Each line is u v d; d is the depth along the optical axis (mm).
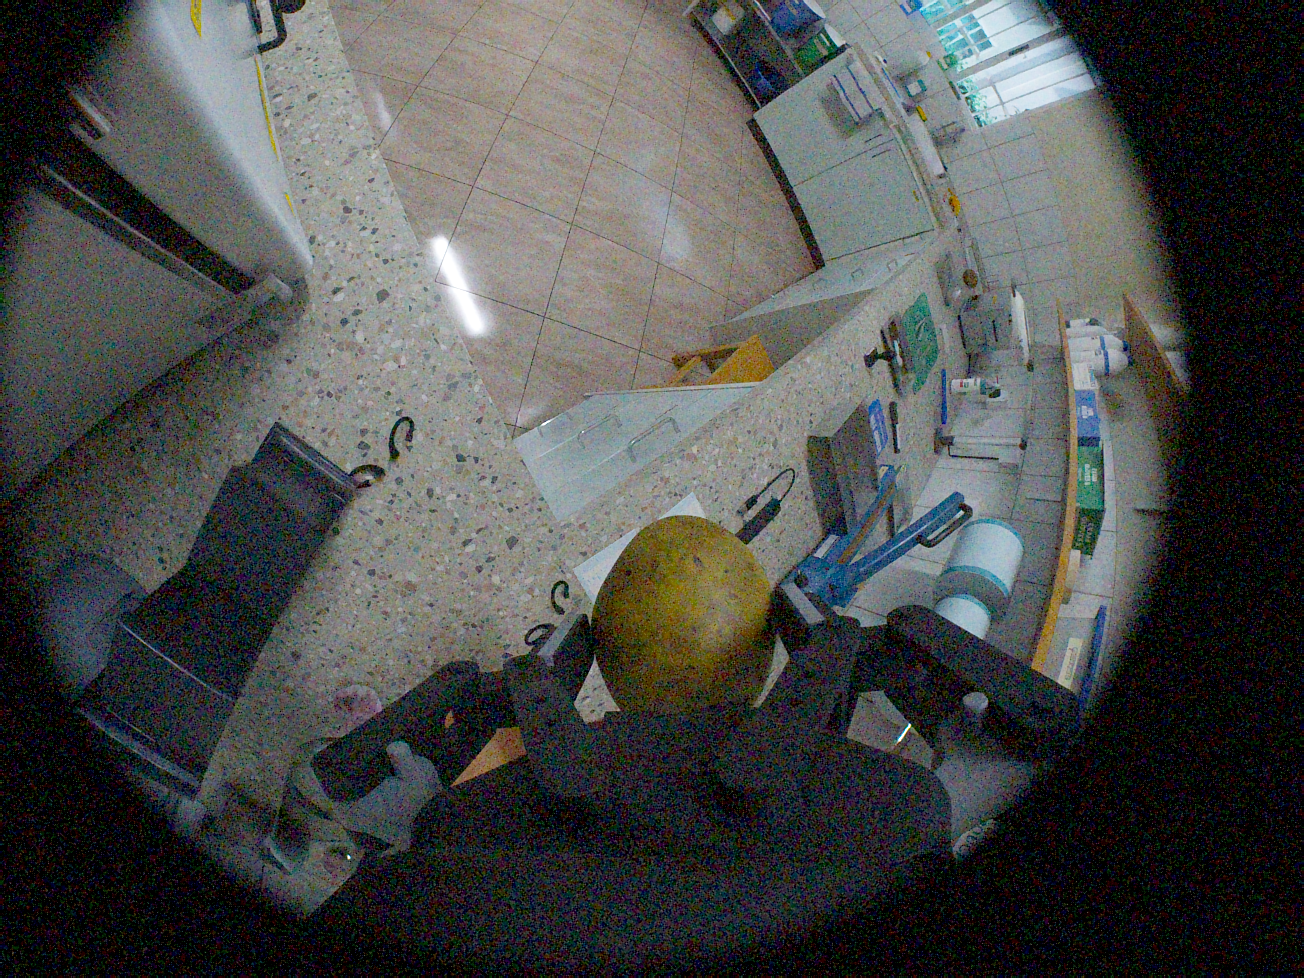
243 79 149
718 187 1740
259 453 286
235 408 292
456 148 1239
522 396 1330
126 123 57
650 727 57
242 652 158
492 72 1289
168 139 80
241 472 211
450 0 1194
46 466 157
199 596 165
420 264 372
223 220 153
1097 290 831
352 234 342
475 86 1261
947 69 1036
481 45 1265
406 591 355
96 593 162
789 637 97
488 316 1288
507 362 1311
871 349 702
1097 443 382
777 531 571
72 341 109
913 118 1296
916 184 1243
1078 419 456
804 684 51
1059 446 583
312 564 317
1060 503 470
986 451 800
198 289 186
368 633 333
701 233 1673
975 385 888
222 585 192
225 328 263
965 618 365
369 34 1062
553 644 105
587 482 607
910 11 966
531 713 60
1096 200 664
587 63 1471
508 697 84
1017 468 658
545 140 1380
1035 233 1061
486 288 1286
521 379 1329
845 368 663
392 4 1085
